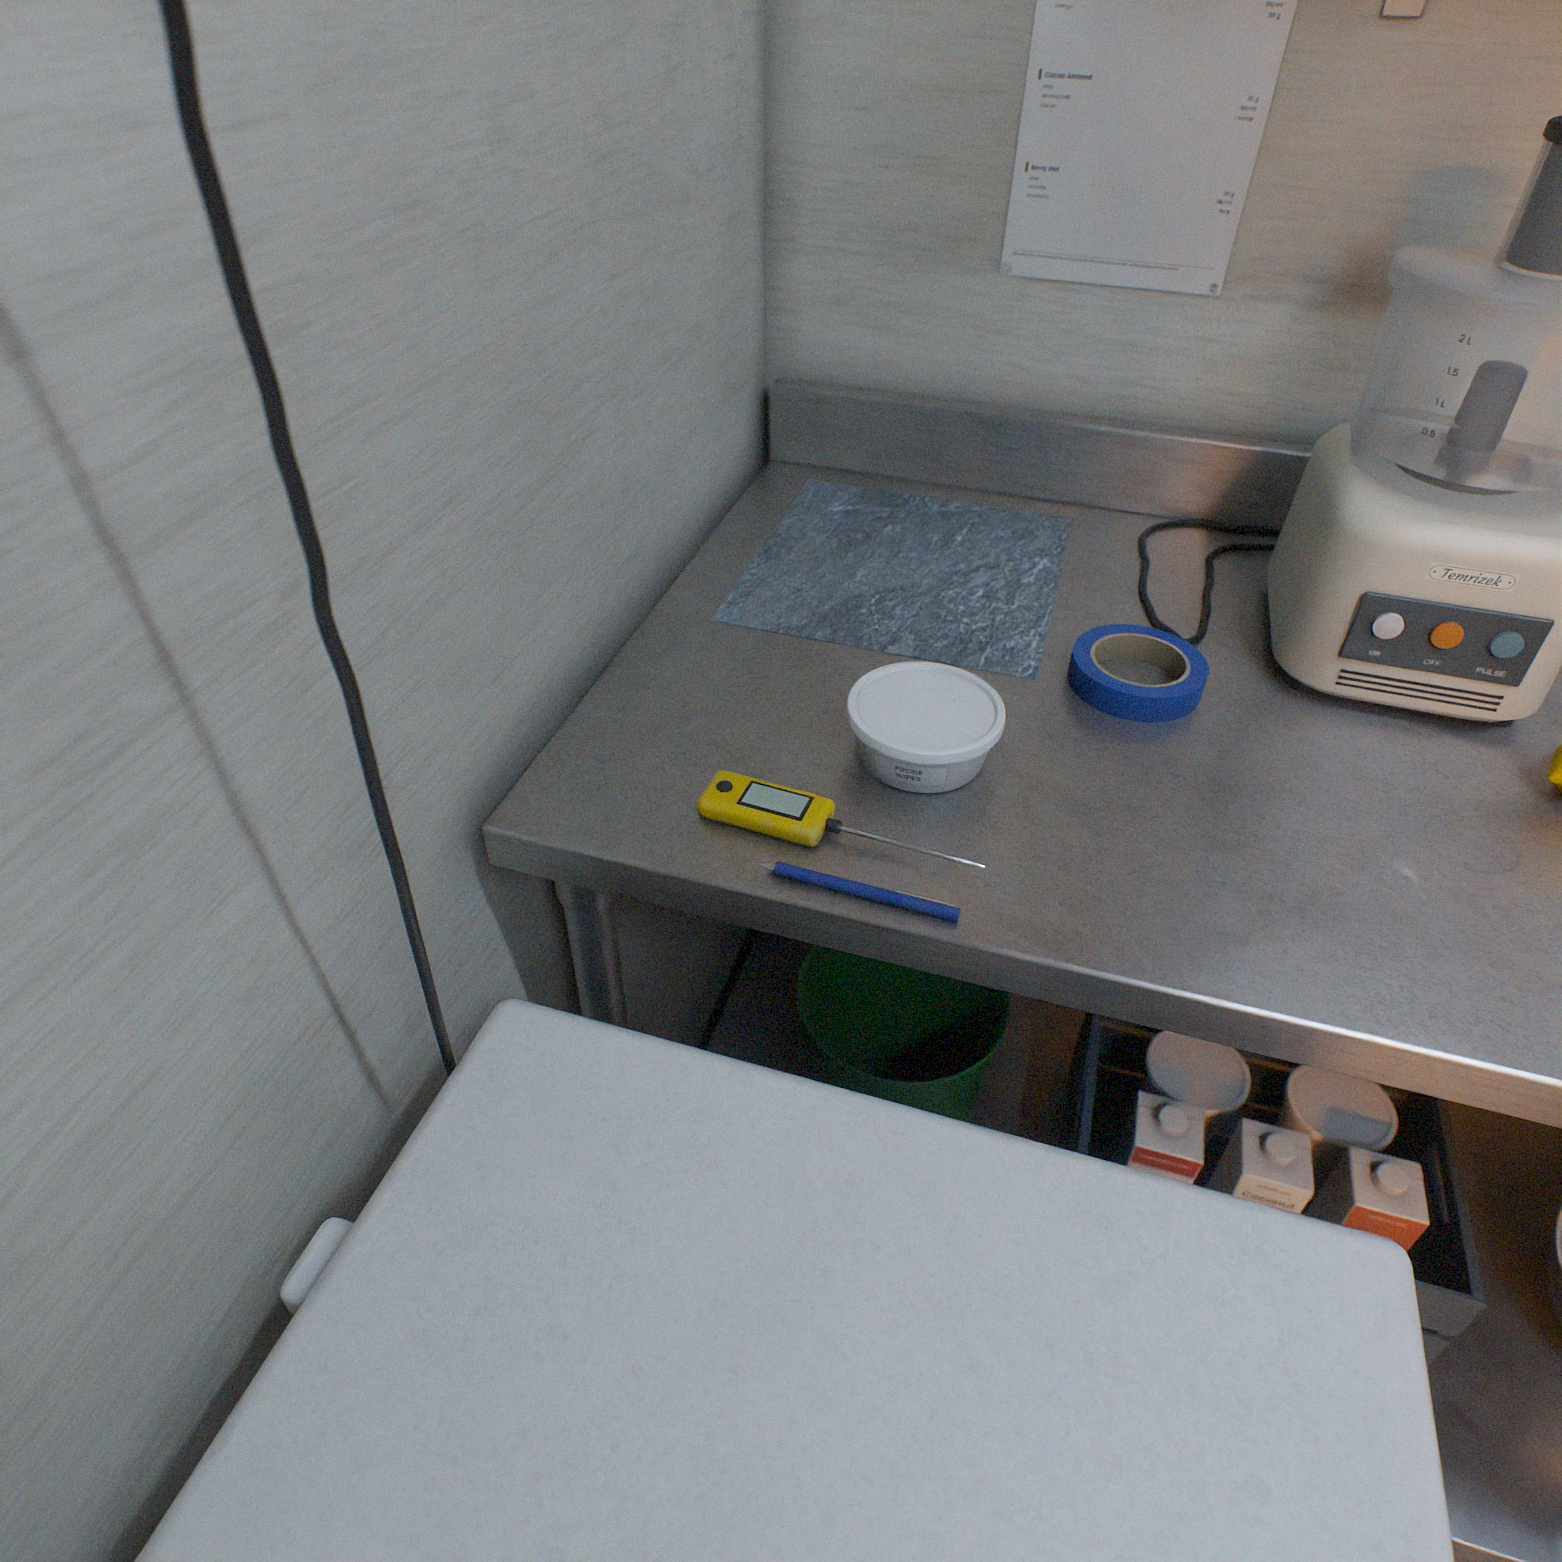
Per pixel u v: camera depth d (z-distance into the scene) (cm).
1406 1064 63.9
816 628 97.4
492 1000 87.9
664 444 98.7
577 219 75.2
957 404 116.2
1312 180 96.4
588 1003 91.9
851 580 104.2
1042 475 117.1
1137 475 114.0
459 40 59.0
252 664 53.6
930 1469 49.3
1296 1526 47.8
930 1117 63.6
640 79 79.9
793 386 119.7
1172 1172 114.8
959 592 102.8
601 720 86.3
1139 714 86.9
